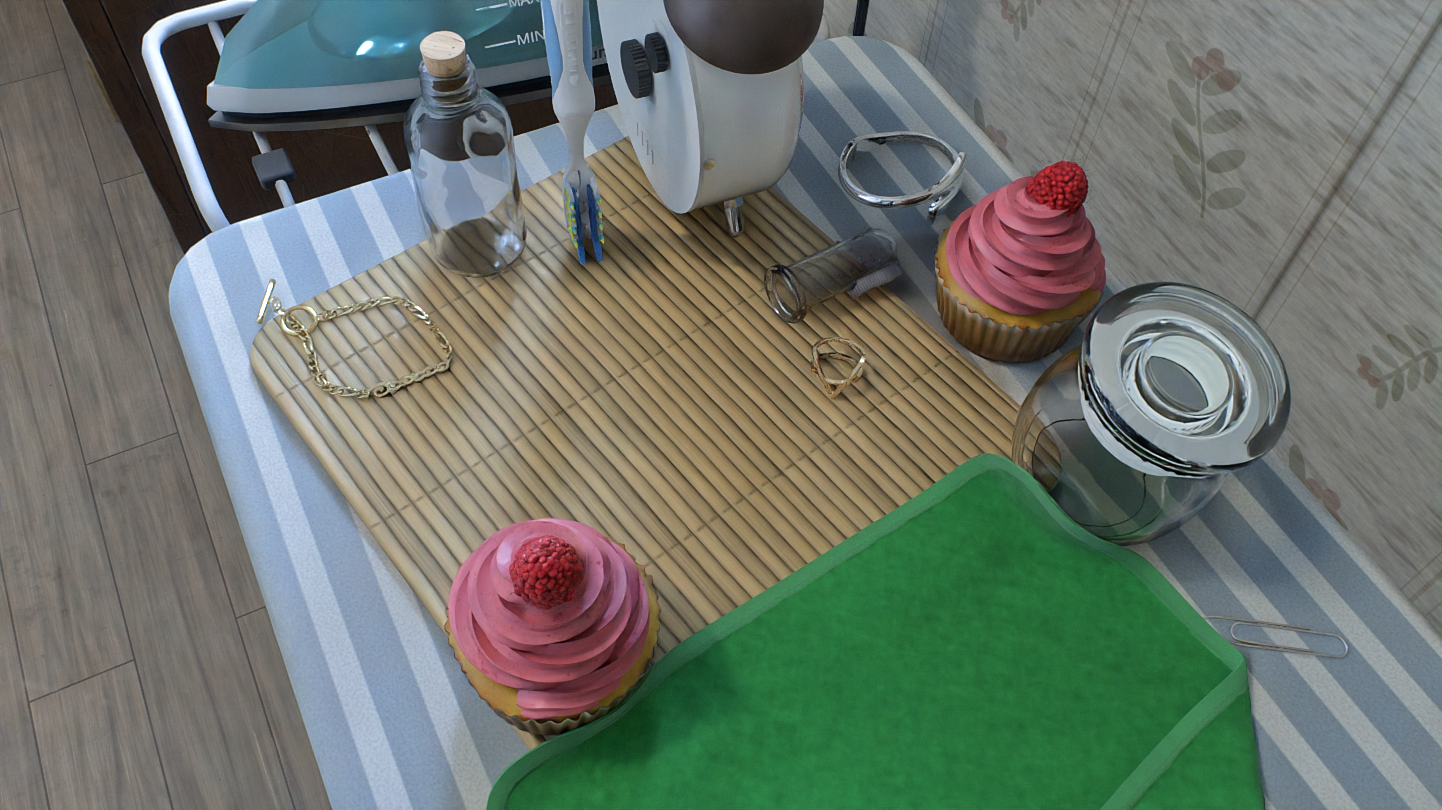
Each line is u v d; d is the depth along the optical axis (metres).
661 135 0.473
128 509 1.399
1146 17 0.551
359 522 0.426
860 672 0.396
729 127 0.430
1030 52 0.636
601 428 0.447
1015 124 0.671
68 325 1.551
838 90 0.567
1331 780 0.384
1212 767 0.381
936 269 0.468
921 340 0.476
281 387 0.453
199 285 0.486
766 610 0.405
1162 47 0.549
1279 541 0.434
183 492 1.414
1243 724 0.390
